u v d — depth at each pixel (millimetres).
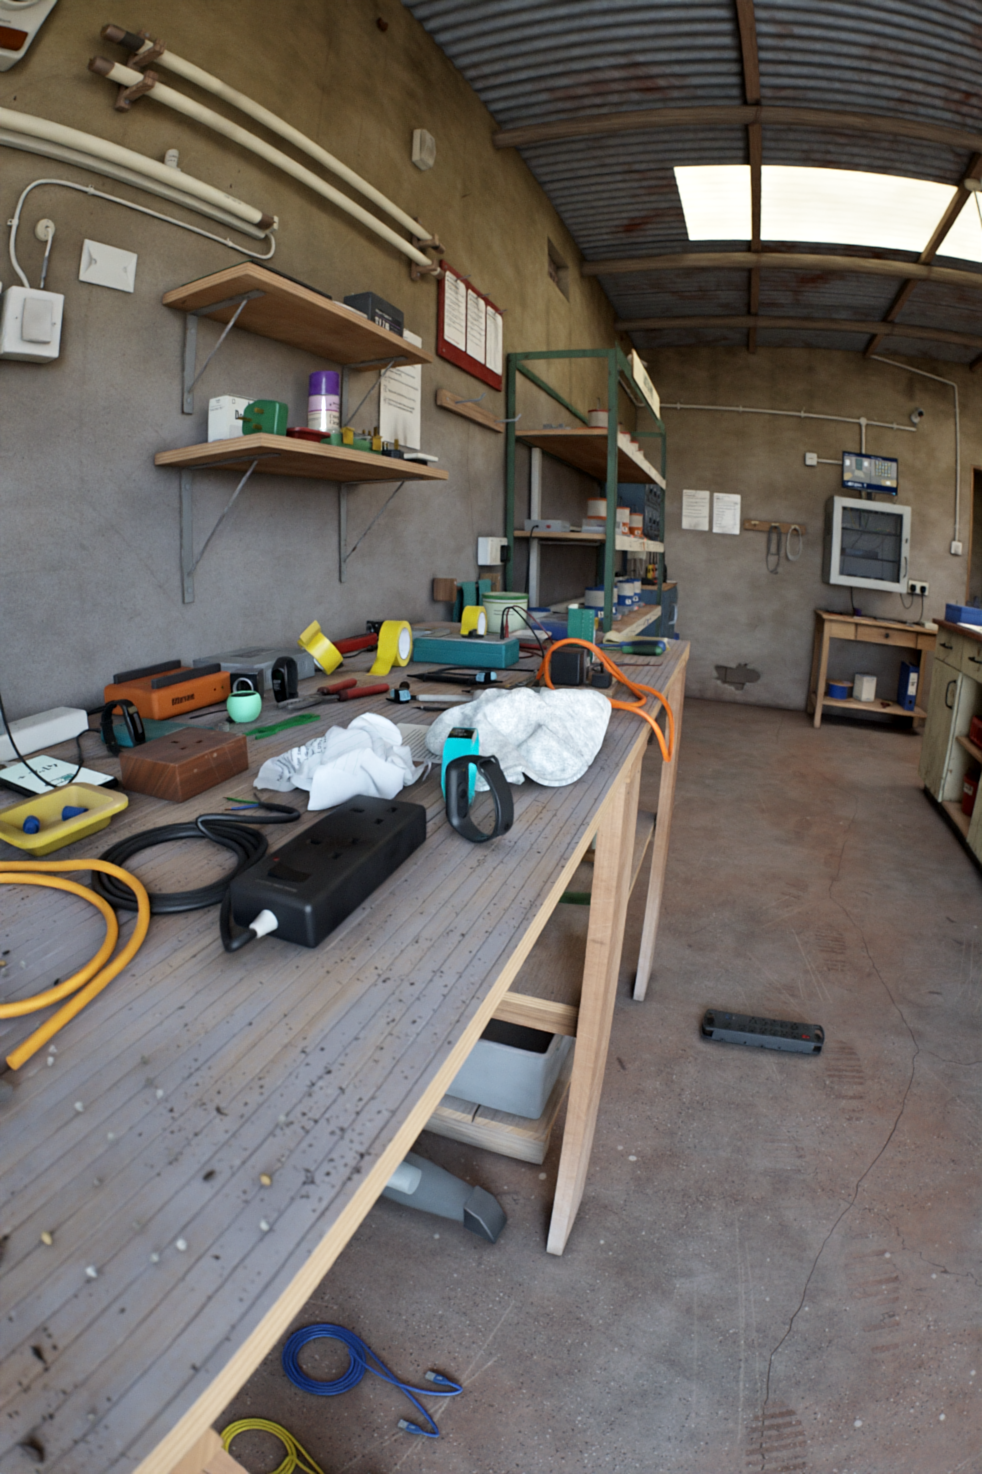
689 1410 636
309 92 946
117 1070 243
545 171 2171
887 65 1028
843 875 2326
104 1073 240
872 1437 480
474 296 1810
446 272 1617
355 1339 785
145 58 549
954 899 2069
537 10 1159
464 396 1881
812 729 4406
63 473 731
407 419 1573
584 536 2233
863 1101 1240
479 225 1804
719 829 2781
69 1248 154
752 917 2079
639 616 3115
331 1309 842
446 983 325
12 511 669
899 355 3910
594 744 674
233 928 364
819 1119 1215
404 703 892
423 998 313
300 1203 193
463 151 1612
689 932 2014
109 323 734
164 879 413
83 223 631
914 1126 1129
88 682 832
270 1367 714
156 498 899
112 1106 223
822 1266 854
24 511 686
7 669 702
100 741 708
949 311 2887
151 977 311
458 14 1179
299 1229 183
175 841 469
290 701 857
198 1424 112
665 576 4354
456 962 343
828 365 4172
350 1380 709
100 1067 243
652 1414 641
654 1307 842
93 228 650
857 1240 888
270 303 876
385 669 1095
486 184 1805
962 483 3973
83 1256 152
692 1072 1417
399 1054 274
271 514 1164
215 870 430
